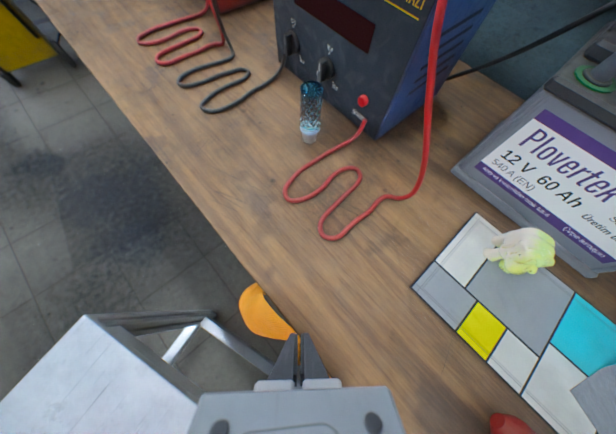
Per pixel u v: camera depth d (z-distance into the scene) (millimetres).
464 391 246
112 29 454
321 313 269
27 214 1097
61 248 1043
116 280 1003
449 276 293
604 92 204
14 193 1135
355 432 70
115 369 377
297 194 331
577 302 290
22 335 901
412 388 244
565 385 252
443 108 424
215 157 347
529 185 290
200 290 1009
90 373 373
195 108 385
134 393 366
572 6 346
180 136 359
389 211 329
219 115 382
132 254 1053
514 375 252
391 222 322
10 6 1190
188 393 380
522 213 320
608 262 277
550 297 290
